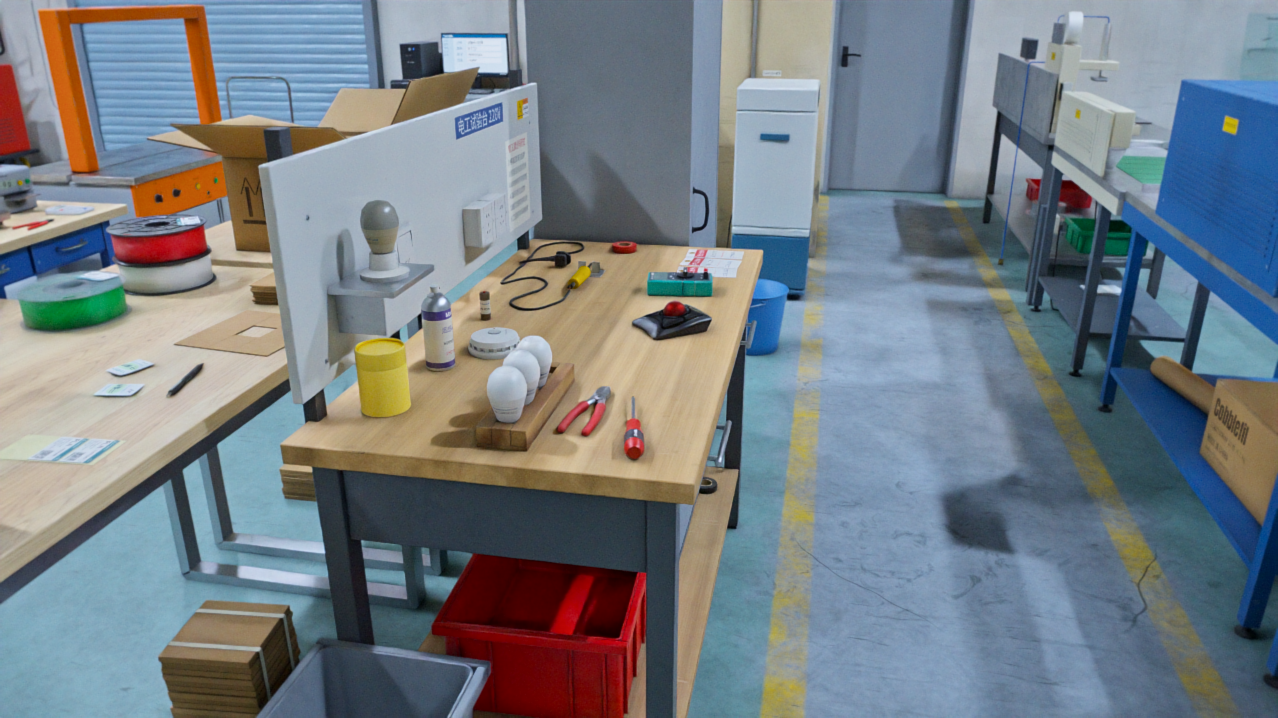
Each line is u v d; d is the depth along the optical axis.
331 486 1.479
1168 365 3.249
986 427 3.379
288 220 1.346
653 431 1.472
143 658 2.207
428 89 2.229
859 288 4.958
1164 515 2.807
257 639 1.995
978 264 5.393
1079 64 4.681
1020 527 2.747
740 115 4.476
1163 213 2.899
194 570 2.496
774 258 4.695
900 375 3.837
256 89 7.824
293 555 2.598
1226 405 2.635
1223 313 4.573
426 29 7.442
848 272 5.239
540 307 2.032
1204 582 2.486
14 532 1.121
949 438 3.296
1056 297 4.219
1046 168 4.655
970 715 2.033
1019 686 2.117
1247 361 3.977
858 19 6.942
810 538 2.696
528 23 2.420
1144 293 4.276
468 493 1.445
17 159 8.138
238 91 7.869
